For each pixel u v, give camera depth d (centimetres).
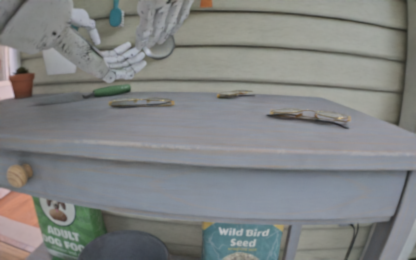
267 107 48.0
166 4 20.6
